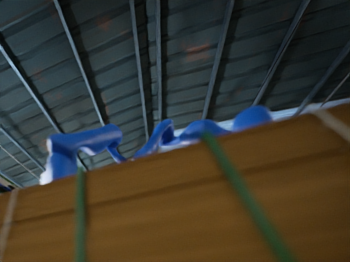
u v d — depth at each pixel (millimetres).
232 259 190
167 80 2428
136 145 3455
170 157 294
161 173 282
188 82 2439
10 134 2636
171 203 255
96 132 553
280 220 198
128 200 285
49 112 2515
